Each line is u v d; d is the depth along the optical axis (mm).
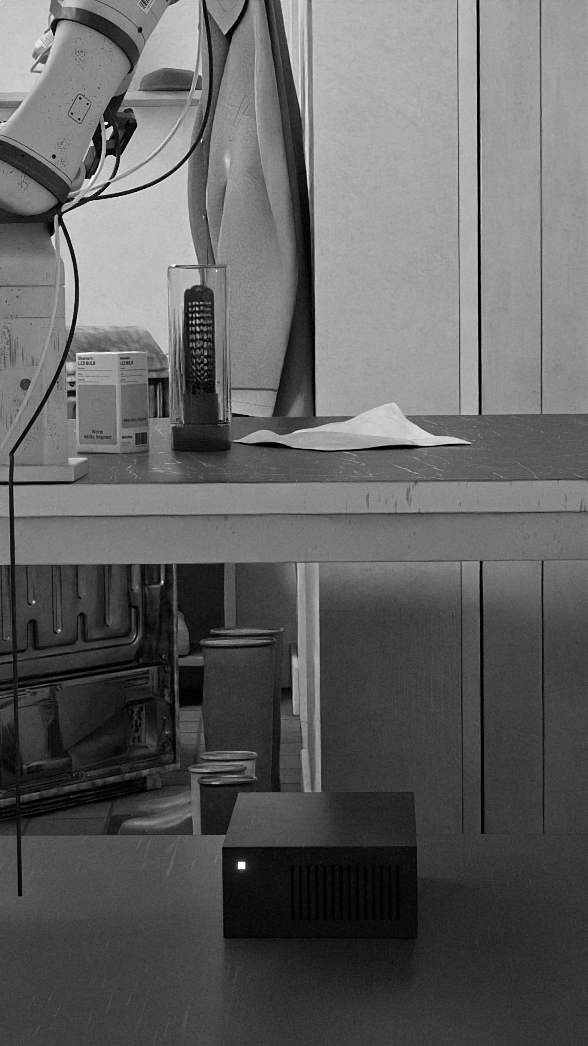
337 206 3726
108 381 2767
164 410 5096
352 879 3009
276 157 3752
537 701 3803
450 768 3805
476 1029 2634
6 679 4789
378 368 3749
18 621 4803
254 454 2732
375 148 3719
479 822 3815
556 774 3814
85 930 3069
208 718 4471
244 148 3802
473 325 3746
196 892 3259
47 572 4853
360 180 3723
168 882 3317
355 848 3006
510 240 3740
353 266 3735
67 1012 2716
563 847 3499
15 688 2306
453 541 2323
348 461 2595
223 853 3012
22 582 4806
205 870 3384
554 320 3752
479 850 3486
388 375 3750
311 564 4328
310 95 3899
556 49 3716
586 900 3190
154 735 5114
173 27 6311
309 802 3272
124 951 2968
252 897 3016
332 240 3731
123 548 2335
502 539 2321
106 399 2771
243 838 3058
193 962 2914
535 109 3723
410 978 2834
